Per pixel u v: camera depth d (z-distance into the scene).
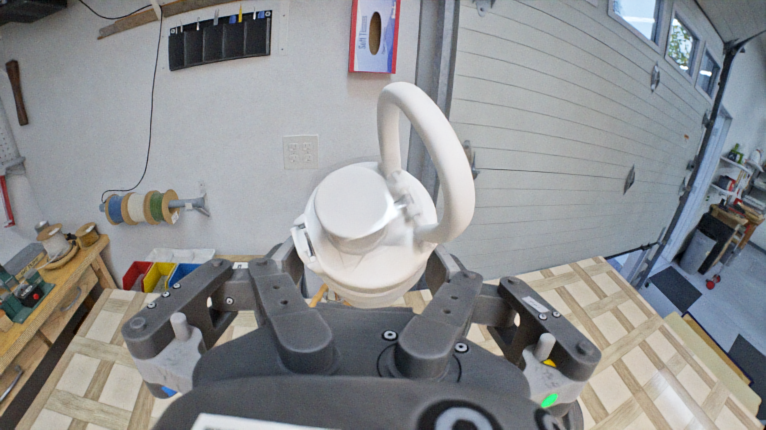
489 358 0.059
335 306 0.083
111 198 0.660
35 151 0.547
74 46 0.445
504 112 0.818
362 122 0.846
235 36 0.608
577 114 0.857
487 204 0.988
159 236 0.898
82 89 0.532
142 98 0.637
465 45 0.693
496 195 0.976
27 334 0.330
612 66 0.762
